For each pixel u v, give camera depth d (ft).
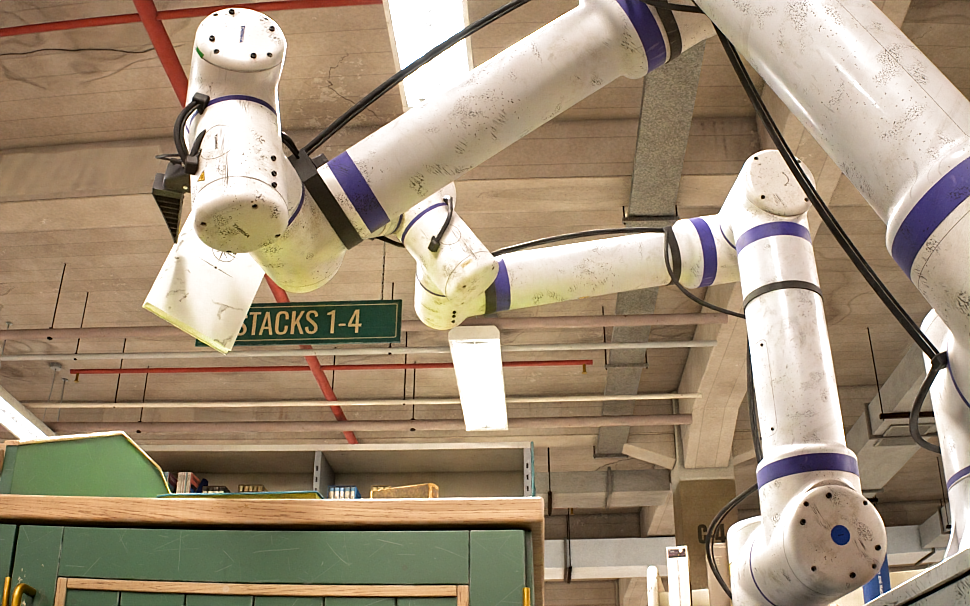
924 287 2.684
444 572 3.540
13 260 18.428
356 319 14.146
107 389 24.063
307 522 3.631
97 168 14.964
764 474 4.933
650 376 23.269
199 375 23.251
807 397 4.967
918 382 18.688
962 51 13.233
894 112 2.713
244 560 3.592
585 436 23.758
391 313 14.160
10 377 23.473
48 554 3.629
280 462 14.724
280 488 15.071
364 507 3.642
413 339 21.509
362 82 14.083
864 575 4.486
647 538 31.170
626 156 14.511
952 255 2.533
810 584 4.531
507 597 3.488
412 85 11.362
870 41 2.820
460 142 3.766
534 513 3.601
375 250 18.223
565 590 42.685
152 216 15.197
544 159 14.557
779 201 5.434
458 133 3.754
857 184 2.889
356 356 22.279
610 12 3.746
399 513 3.626
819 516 4.602
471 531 3.603
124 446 4.956
